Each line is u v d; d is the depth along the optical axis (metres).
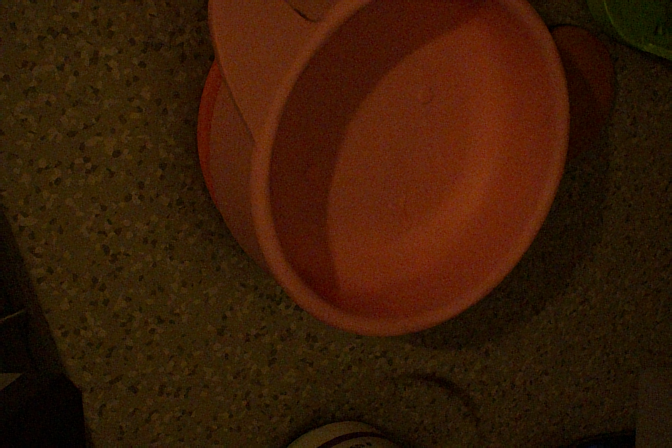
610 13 0.395
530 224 0.346
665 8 0.412
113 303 0.338
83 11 0.303
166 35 0.318
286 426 0.392
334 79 0.325
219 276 0.356
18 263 0.335
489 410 0.449
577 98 0.405
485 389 0.443
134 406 0.354
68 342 0.334
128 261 0.336
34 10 0.295
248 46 0.270
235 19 0.266
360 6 0.283
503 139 0.360
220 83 0.328
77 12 0.302
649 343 0.493
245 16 0.267
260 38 0.271
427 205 0.361
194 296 0.353
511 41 0.334
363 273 0.352
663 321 0.493
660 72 0.438
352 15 0.283
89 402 0.345
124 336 0.344
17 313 0.611
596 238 0.450
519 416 0.460
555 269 0.442
